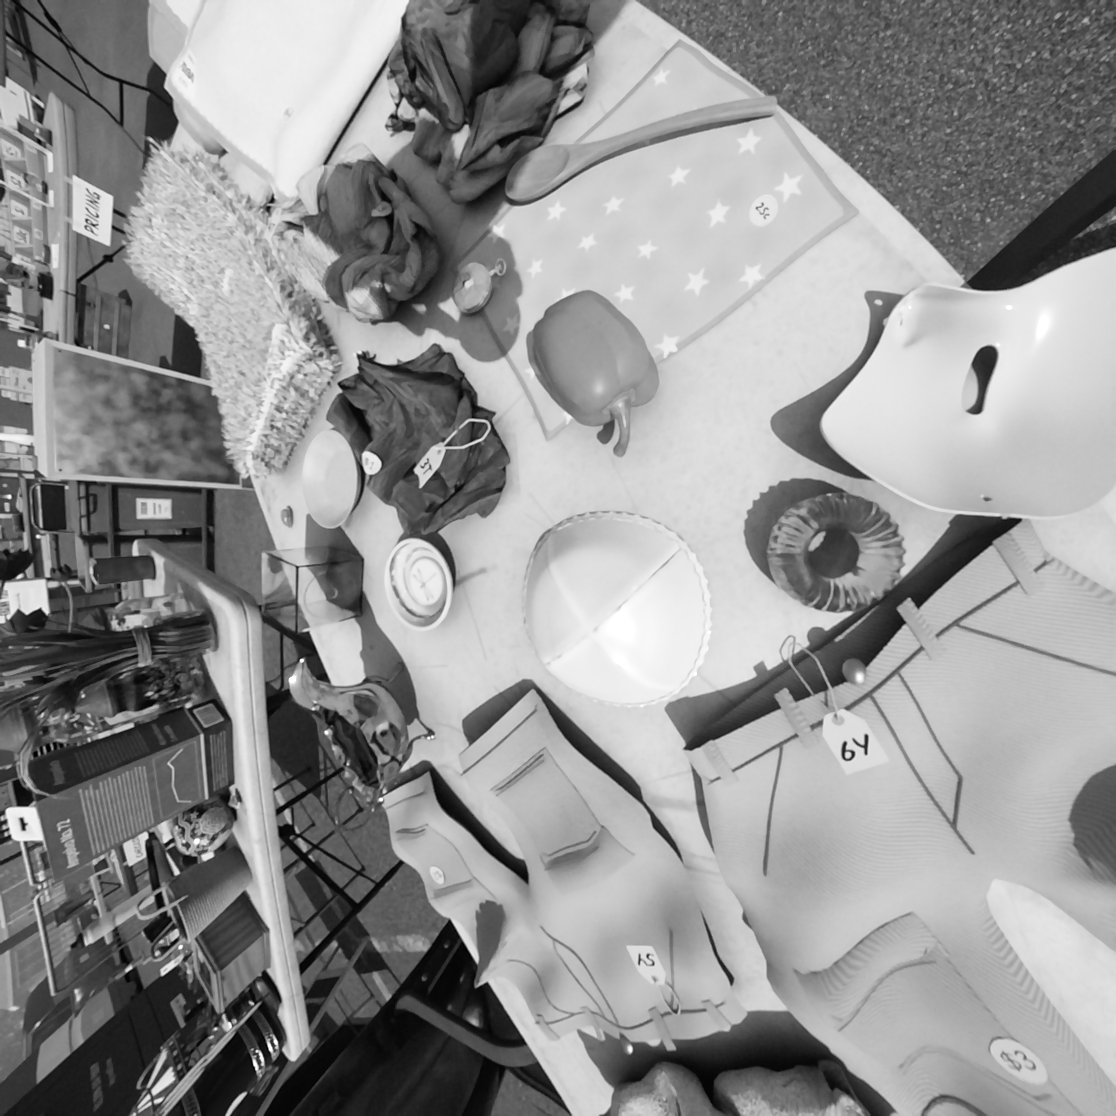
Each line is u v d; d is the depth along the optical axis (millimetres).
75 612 1717
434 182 309
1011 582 155
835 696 188
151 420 1123
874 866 175
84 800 403
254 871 641
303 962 806
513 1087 1441
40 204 1356
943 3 598
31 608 1511
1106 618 137
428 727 360
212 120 356
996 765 159
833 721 185
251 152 370
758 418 216
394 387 264
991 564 159
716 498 230
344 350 375
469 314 301
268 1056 683
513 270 279
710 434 229
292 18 306
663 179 225
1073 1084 140
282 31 310
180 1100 593
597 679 231
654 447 244
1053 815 147
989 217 610
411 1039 511
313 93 328
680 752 252
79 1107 1919
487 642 318
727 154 207
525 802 285
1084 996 158
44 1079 1990
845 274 189
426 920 1557
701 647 235
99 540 1646
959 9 589
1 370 2416
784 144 192
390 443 313
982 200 611
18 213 1384
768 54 741
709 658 239
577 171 242
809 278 197
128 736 483
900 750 176
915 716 173
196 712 576
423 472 275
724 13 768
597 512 264
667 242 228
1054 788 149
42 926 3257
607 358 185
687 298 226
